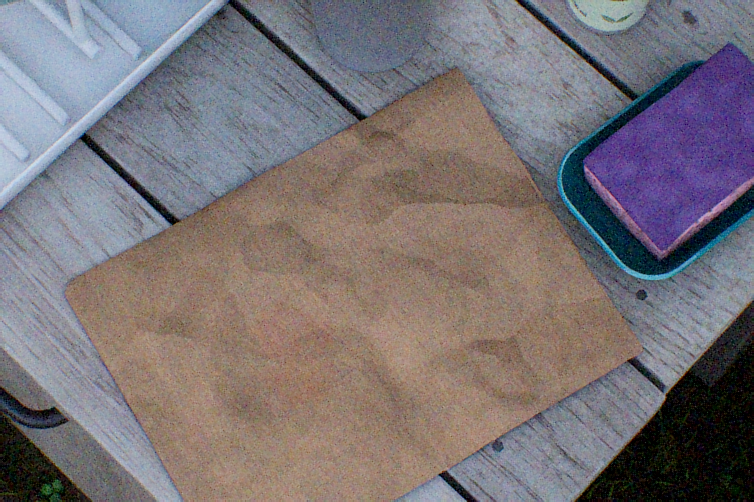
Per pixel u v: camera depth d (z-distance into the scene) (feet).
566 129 3.497
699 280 3.410
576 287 3.388
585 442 3.306
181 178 3.441
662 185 3.311
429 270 3.375
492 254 3.408
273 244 3.379
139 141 3.461
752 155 3.316
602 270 3.410
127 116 3.476
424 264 3.378
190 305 3.348
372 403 3.290
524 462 3.291
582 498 6.116
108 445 3.277
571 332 3.355
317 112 3.491
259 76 3.511
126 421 3.292
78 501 6.059
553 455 3.297
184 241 3.384
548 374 3.322
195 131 3.471
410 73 3.523
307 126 3.482
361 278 3.380
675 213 3.299
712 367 6.097
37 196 3.420
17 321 3.343
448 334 3.332
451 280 3.374
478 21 3.562
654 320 3.383
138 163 3.447
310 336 3.338
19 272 3.373
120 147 3.456
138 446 3.278
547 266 3.403
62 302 3.357
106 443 3.278
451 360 3.316
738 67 3.344
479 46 3.545
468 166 3.454
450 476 3.293
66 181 3.431
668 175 3.314
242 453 3.265
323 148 3.461
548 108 3.509
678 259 3.378
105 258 3.386
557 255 3.411
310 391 3.303
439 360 3.319
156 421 3.284
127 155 3.452
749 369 6.274
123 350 3.317
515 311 3.366
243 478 3.249
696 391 6.244
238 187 3.439
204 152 3.458
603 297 3.382
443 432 3.297
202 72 3.510
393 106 3.487
